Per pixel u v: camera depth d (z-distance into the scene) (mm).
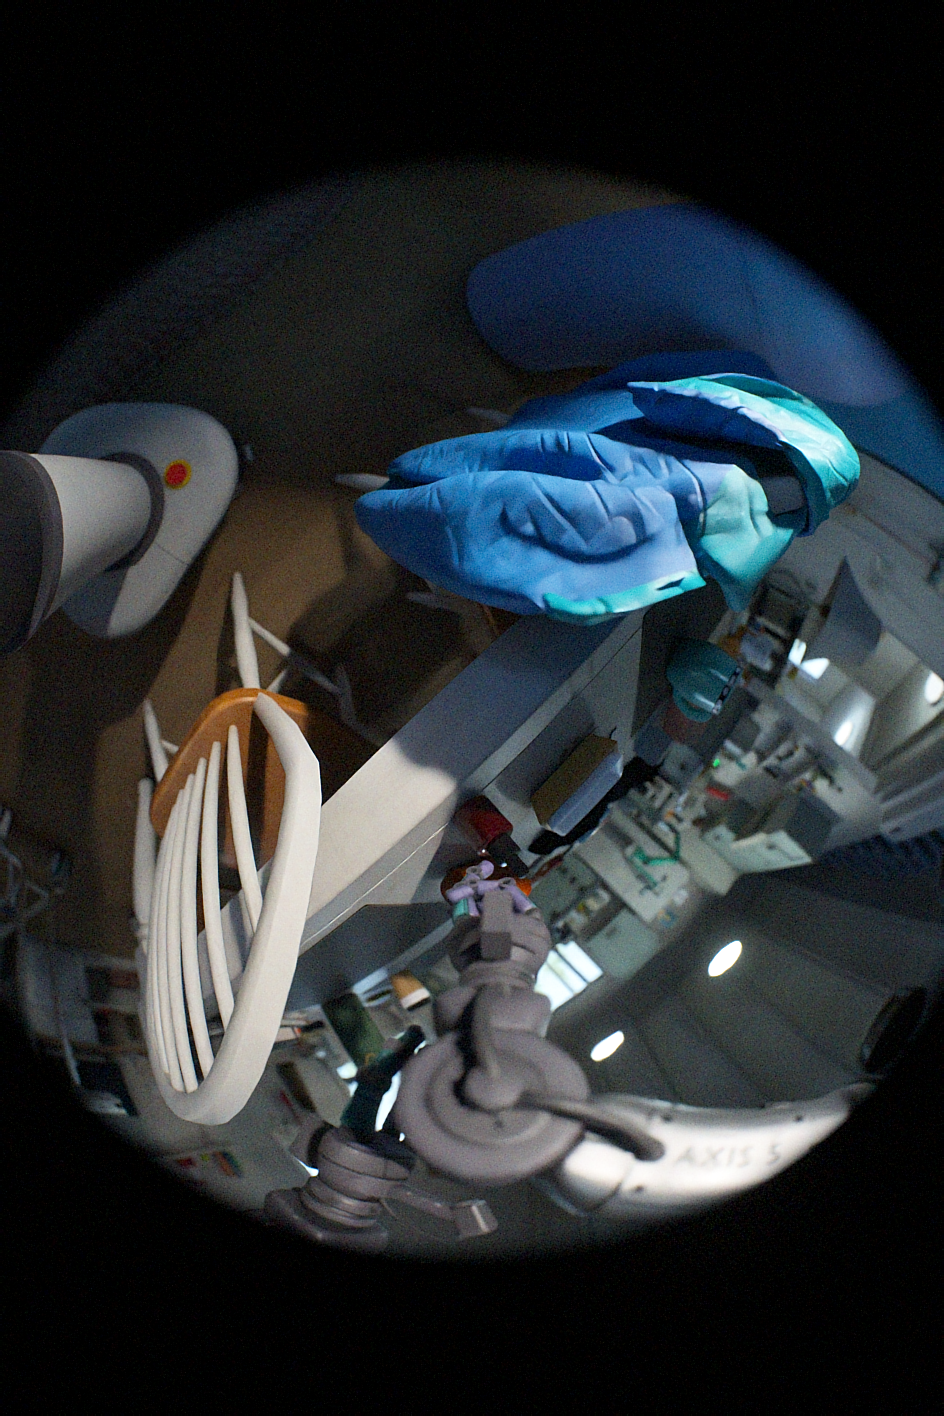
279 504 592
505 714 268
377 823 262
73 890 529
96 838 588
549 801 343
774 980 1622
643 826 3588
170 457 253
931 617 324
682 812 2898
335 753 550
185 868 226
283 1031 309
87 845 563
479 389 656
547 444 232
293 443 521
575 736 348
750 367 181
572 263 220
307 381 437
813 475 98
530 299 355
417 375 555
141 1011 224
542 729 287
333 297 303
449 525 226
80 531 107
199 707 720
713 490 138
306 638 838
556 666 272
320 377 446
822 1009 861
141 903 407
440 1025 91
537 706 260
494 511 204
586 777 335
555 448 225
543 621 301
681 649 406
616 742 336
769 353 172
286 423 480
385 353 475
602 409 324
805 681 3540
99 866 617
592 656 269
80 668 422
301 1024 385
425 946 576
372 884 267
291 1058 1348
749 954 2199
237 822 231
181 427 236
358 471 654
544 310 371
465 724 278
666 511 156
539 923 153
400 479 423
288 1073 1151
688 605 364
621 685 354
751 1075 882
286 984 128
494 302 404
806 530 138
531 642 294
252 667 473
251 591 668
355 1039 435
